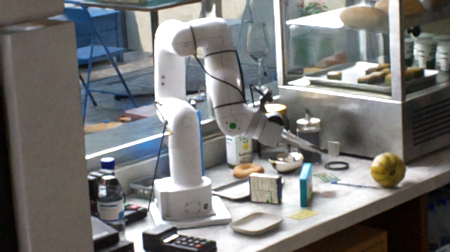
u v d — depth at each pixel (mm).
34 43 667
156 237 2880
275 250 2917
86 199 706
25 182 673
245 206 3206
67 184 695
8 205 681
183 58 3170
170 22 3104
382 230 3412
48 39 674
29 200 676
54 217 691
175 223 3053
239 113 3048
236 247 2900
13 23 657
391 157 3268
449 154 3576
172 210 3076
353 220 3128
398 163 3272
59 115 685
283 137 3105
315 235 3022
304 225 3028
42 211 684
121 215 2936
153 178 3112
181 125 3056
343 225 3100
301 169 3514
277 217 3060
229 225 3006
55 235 693
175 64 3158
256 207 3192
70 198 698
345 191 3283
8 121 670
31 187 676
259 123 3108
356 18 3539
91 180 3142
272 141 3110
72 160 696
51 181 686
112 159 2921
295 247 2970
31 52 666
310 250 3287
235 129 3058
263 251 2885
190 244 2844
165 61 3150
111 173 3183
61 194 692
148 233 2896
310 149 3128
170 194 3067
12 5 653
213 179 3469
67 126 690
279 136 3106
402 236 3490
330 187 3326
